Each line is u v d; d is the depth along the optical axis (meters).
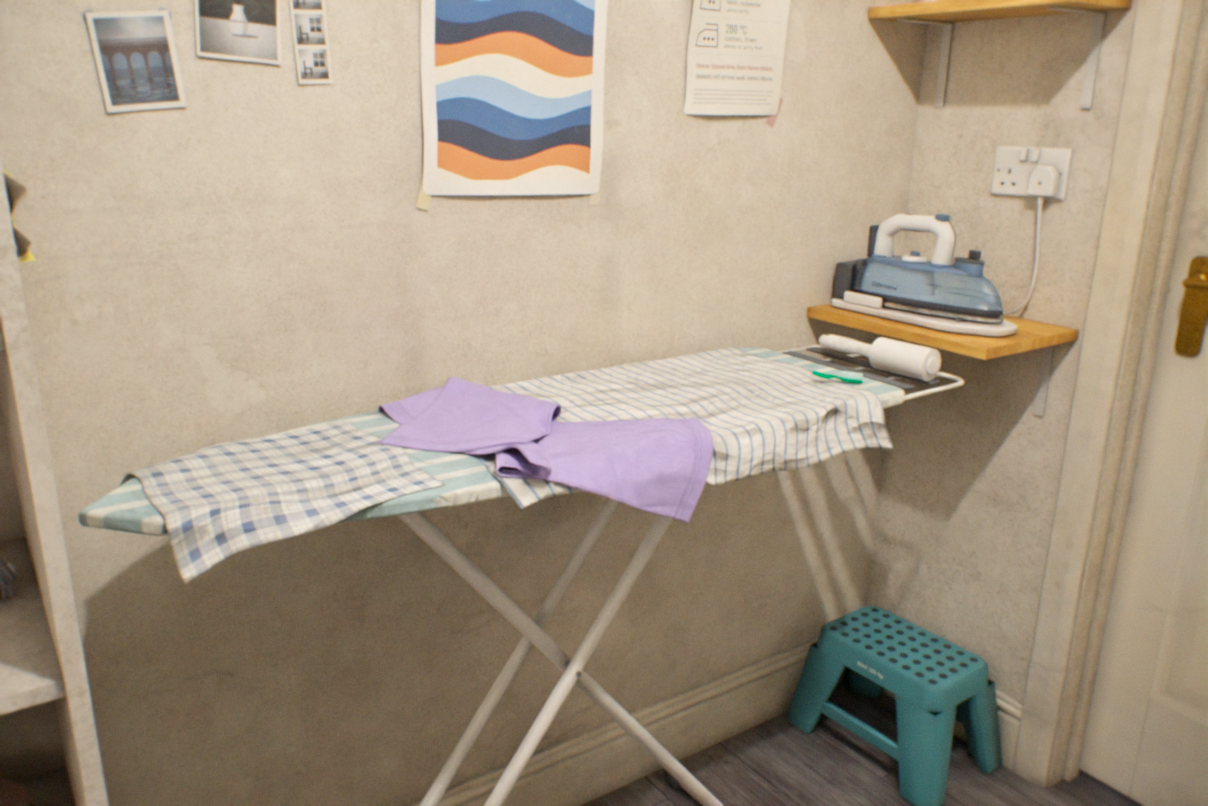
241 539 0.969
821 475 2.015
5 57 1.055
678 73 1.559
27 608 1.020
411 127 1.332
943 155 1.871
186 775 1.384
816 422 1.332
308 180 1.271
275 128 1.232
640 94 1.529
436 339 1.435
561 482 1.098
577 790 1.816
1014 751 1.931
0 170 0.759
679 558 1.840
